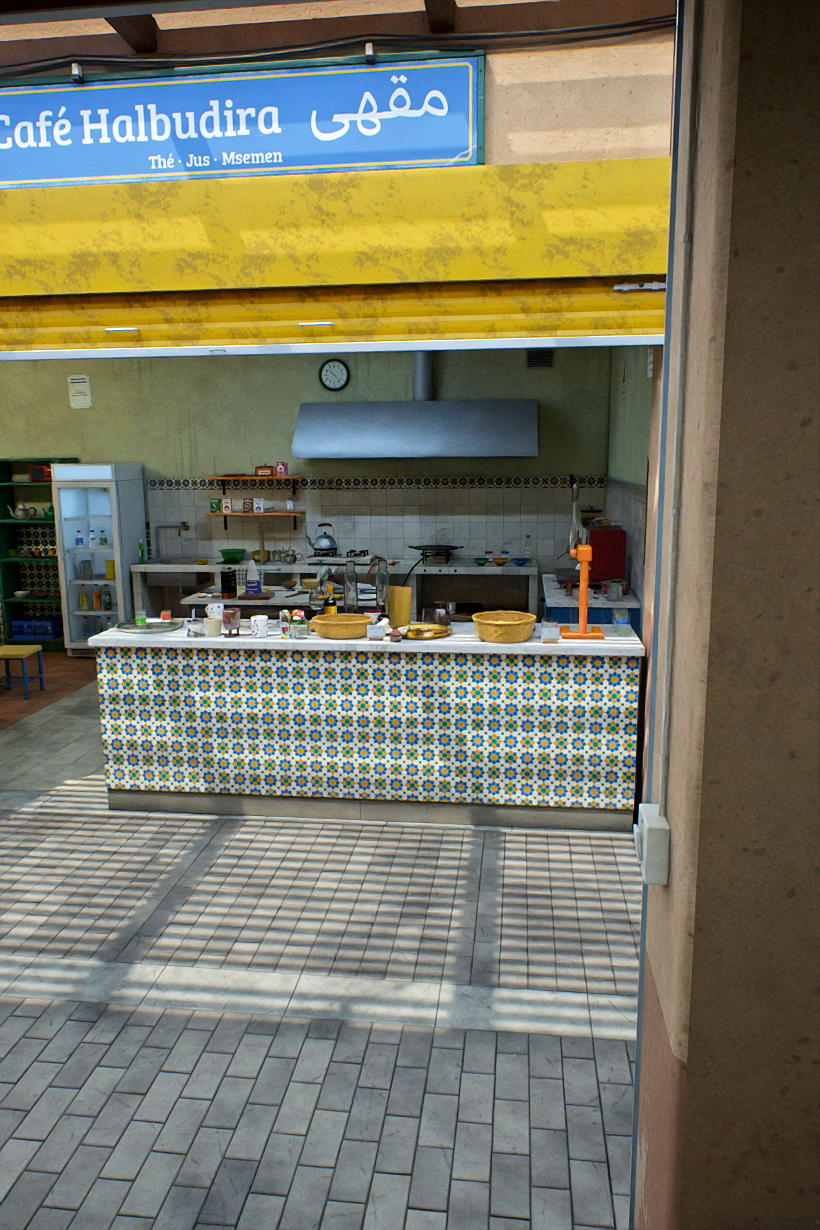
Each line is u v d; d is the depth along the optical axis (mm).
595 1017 2892
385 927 3445
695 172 1025
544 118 3726
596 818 4292
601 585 5757
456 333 3859
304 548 8158
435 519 7959
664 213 3596
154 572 7930
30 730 5963
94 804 4687
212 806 4537
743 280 915
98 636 4459
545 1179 2245
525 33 3596
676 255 1145
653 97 3660
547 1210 2152
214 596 6137
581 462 7720
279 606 6029
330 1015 2915
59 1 1282
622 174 3590
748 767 1004
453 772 4332
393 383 7802
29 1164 2309
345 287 3879
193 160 3913
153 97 3887
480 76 3697
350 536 8084
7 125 3987
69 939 3382
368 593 6160
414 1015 2911
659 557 1340
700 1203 1109
